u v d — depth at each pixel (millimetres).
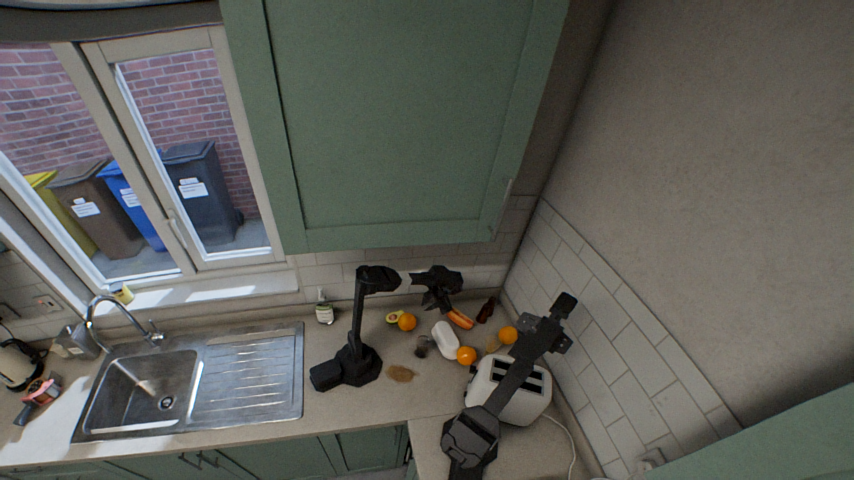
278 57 432
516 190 1014
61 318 1097
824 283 357
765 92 381
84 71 609
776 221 402
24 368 1049
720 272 510
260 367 1174
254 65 430
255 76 443
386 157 606
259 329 1289
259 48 412
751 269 454
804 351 391
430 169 641
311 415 1056
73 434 967
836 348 353
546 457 983
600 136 732
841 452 210
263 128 514
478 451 605
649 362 702
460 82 504
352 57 451
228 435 1001
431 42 446
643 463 712
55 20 532
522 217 1105
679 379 625
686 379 608
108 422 1113
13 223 808
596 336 874
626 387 783
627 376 776
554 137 869
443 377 1167
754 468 282
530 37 443
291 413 1056
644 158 623
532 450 998
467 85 509
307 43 423
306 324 1315
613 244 768
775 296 422
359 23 411
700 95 468
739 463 299
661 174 591
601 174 760
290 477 1605
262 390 1115
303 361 1192
